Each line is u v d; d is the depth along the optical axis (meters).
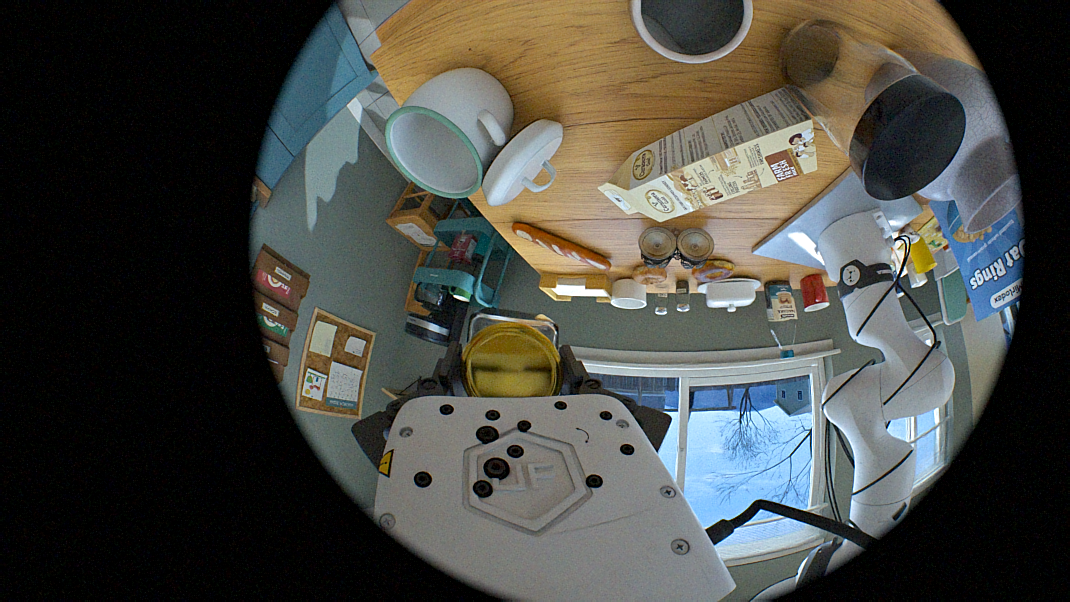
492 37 0.173
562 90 0.238
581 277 0.682
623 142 0.301
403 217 1.003
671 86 0.231
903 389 0.185
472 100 0.177
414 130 0.208
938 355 0.163
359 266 0.881
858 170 0.111
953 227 0.231
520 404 0.078
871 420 0.210
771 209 0.393
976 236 0.170
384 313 1.033
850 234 0.354
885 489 0.114
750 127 0.213
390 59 0.157
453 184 0.252
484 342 0.119
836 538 0.106
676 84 0.228
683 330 1.079
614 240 0.512
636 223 0.456
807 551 0.344
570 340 1.099
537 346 0.133
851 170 0.279
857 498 0.143
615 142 0.302
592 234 0.496
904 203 0.305
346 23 0.326
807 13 0.134
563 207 0.424
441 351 1.082
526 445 0.060
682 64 0.208
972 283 0.178
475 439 0.054
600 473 0.055
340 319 0.694
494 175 0.205
